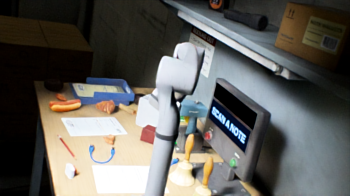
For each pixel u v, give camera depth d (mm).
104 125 1618
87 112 1708
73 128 1545
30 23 3191
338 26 884
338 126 1124
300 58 967
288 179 1294
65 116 1633
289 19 1006
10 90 2719
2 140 2807
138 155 1448
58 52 2730
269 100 1397
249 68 1514
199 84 1873
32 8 4650
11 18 3217
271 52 987
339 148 1118
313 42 939
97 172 1295
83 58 2802
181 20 2037
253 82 1486
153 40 2520
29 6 4633
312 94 1216
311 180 1206
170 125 847
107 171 1311
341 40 876
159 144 870
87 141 1474
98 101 1800
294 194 1268
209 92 1782
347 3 1155
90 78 1931
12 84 2709
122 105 1807
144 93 2052
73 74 2819
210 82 1779
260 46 1029
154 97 1224
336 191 1123
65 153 1370
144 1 2709
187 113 1477
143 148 1504
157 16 2477
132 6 2943
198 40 1904
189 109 1473
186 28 2032
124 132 1593
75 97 1753
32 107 2810
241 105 1254
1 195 2534
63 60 2761
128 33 3003
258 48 1035
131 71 2893
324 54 913
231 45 1192
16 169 2775
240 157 1247
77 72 2824
